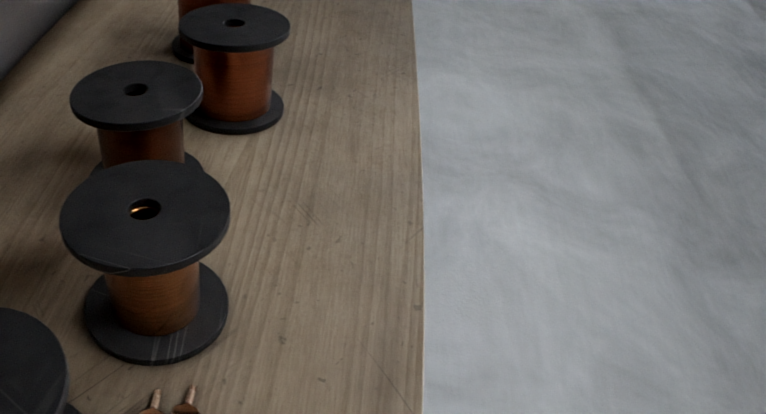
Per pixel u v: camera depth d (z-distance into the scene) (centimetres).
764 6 146.8
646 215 87.7
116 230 38.7
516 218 86.8
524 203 88.9
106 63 73.9
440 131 100.4
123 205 40.1
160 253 37.3
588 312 75.9
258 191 57.1
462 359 72.1
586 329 74.3
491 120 102.9
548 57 119.5
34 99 69.4
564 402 68.1
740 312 75.6
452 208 88.1
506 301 77.2
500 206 88.4
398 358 45.4
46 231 55.0
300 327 47.4
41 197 58.0
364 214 54.8
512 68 115.5
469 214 87.3
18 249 53.8
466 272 80.3
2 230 55.5
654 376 69.7
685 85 114.7
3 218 56.5
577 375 70.2
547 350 72.5
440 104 105.8
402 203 55.7
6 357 33.2
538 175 93.2
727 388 68.3
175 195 40.5
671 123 104.8
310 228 53.9
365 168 58.9
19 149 63.1
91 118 46.7
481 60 117.2
